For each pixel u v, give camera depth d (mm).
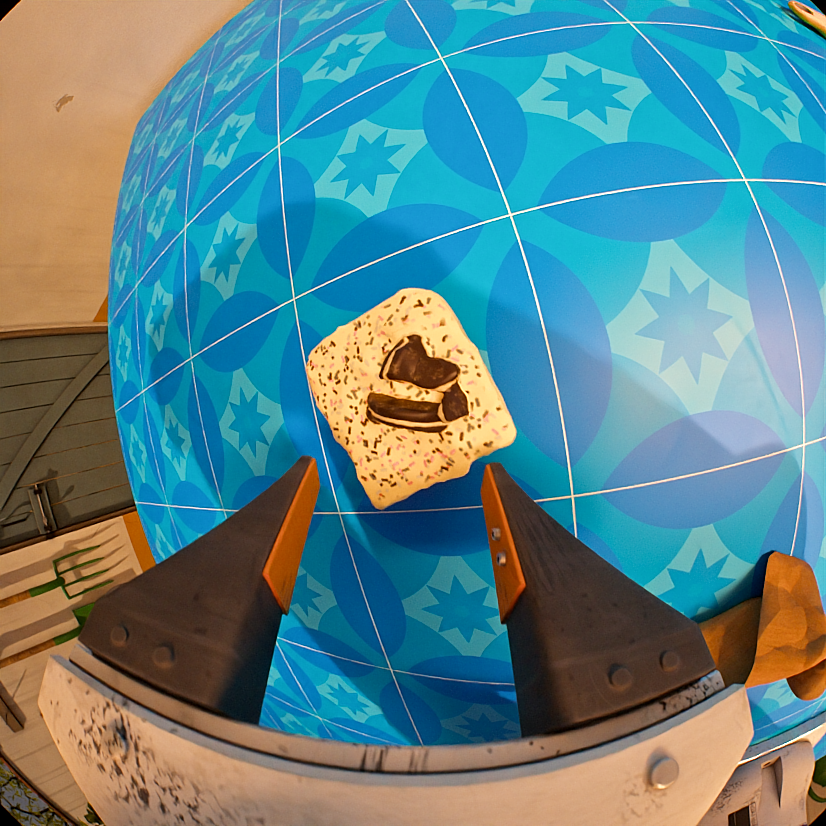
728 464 119
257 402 236
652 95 99
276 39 195
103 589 996
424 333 132
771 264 93
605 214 130
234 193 228
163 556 382
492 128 143
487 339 164
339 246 191
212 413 264
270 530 74
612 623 51
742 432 114
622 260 131
